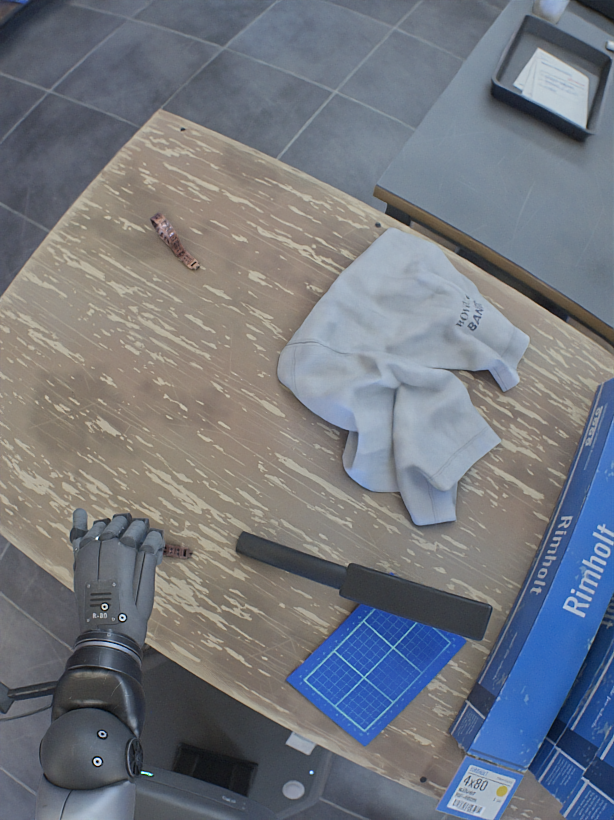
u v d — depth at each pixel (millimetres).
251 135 1654
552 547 578
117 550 442
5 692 363
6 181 1608
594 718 462
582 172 730
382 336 664
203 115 1672
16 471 620
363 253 680
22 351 654
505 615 596
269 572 604
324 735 561
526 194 714
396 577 533
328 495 625
